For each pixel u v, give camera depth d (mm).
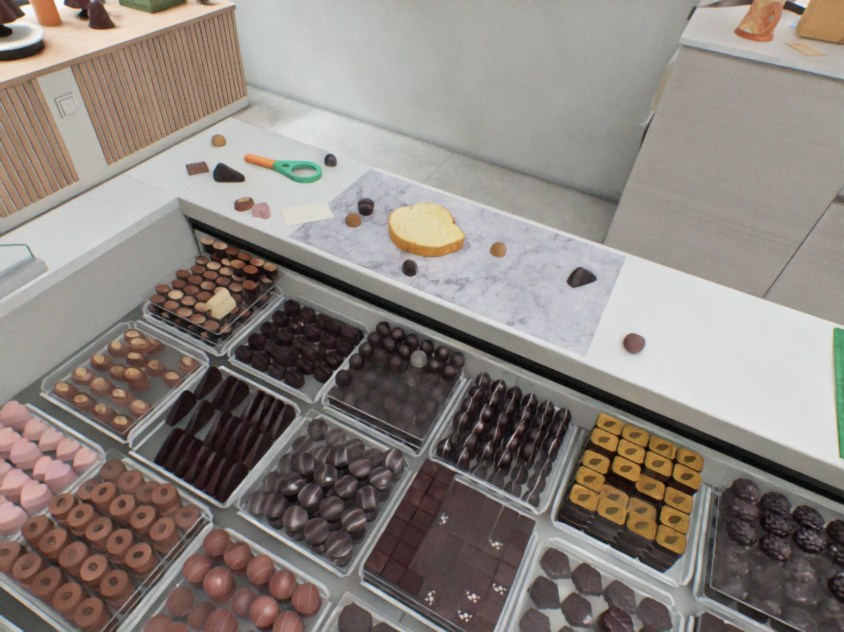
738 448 710
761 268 1939
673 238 2020
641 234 2068
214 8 2692
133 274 918
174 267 997
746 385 729
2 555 600
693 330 796
